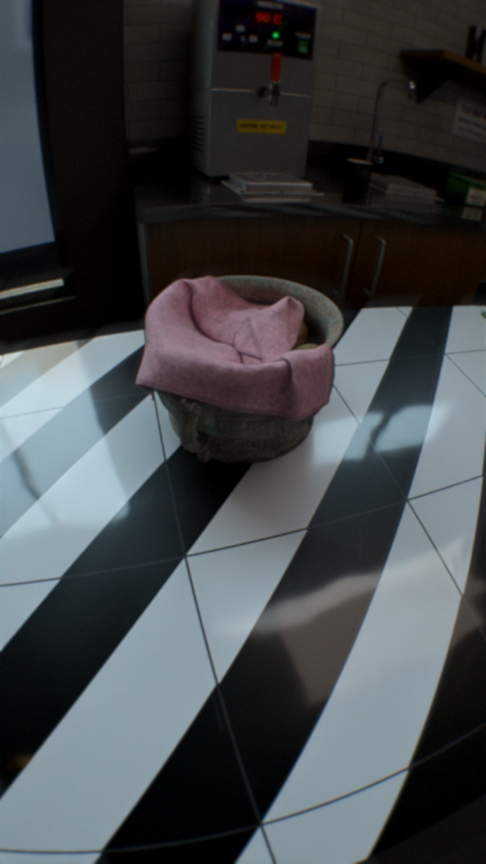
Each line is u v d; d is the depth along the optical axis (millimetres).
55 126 890
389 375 619
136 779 231
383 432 526
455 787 222
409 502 444
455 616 343
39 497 420
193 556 386
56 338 1420
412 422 543
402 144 1224
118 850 183
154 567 374
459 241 940
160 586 360
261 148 858
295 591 365
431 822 202
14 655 292
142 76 859
